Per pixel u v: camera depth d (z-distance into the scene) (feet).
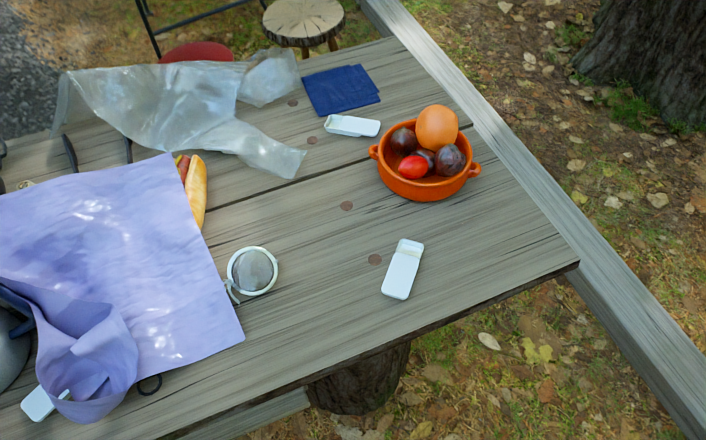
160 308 1.769
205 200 2.054
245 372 1.693
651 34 5.848
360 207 2.119
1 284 1.716
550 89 6.476
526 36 7.209
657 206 5.287
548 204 4.962
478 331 4.461
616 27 6.027
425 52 6.517
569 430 3.931
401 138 2.104
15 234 1.774
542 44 7.085
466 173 2.097
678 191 5.411
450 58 6.897
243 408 1.653
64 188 1.882
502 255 1.966
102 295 1.777
